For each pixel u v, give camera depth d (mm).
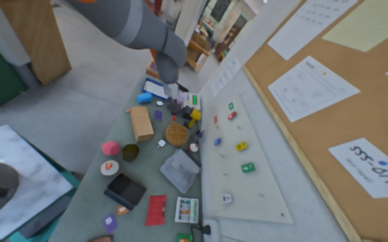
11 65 1042
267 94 484
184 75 3317
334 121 288
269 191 366
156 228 491
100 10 224
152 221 490
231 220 465
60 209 729
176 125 832
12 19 886
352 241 217
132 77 2159
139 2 278
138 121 628
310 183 300
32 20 1007
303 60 397
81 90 1523
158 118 811
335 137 279
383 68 248
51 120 1191
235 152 539
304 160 313
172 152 734
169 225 520
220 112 755
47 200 393
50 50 1246
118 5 239
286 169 354
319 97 328
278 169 373
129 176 542
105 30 271
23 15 939
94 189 457
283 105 411
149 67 1167
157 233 484
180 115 967
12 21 889
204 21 6005
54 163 747
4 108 1060
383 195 206
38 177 409
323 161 284
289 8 533
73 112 1335
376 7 284
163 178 618
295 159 342
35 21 1031
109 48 2265
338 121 282
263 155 418
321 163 286
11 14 871
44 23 1105
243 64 689
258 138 470
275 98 447
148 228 478
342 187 248
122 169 543
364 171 230
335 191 254
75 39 1941
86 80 1639
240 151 515
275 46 524
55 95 1334
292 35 465
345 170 251
